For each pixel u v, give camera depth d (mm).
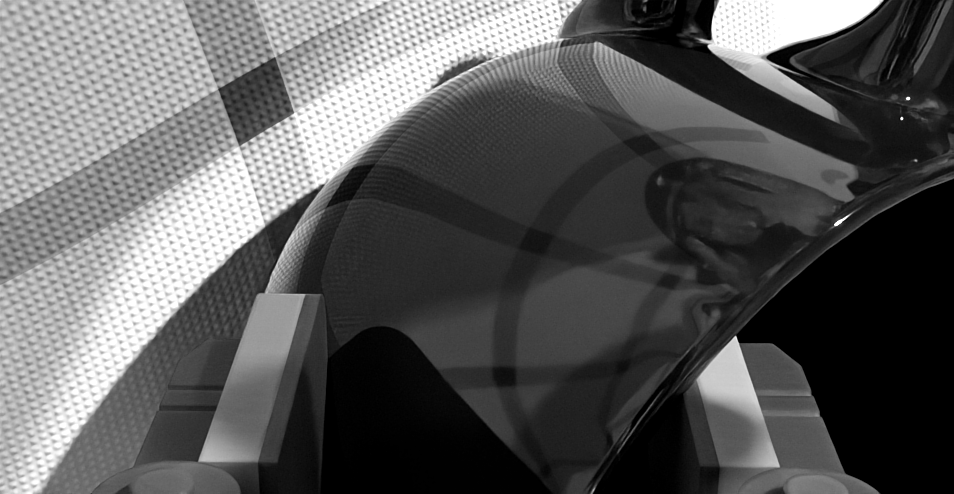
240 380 138
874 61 167
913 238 207
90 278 186
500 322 148
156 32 176
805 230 141
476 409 146
